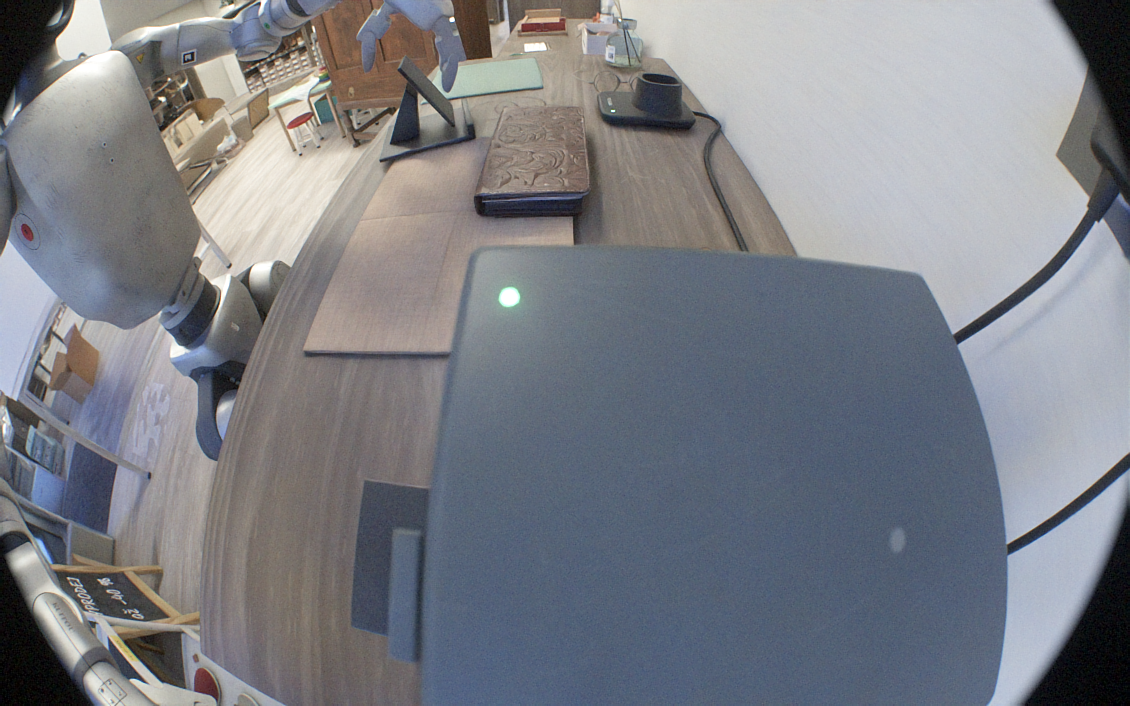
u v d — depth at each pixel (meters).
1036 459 0.055
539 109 0.385
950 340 0.081
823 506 0.059
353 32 1.331
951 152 0.105
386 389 0.230
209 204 1.968
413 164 0.376
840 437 0.068
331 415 0.219
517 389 0.077
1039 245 0.057
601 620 0.052
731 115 0.395
